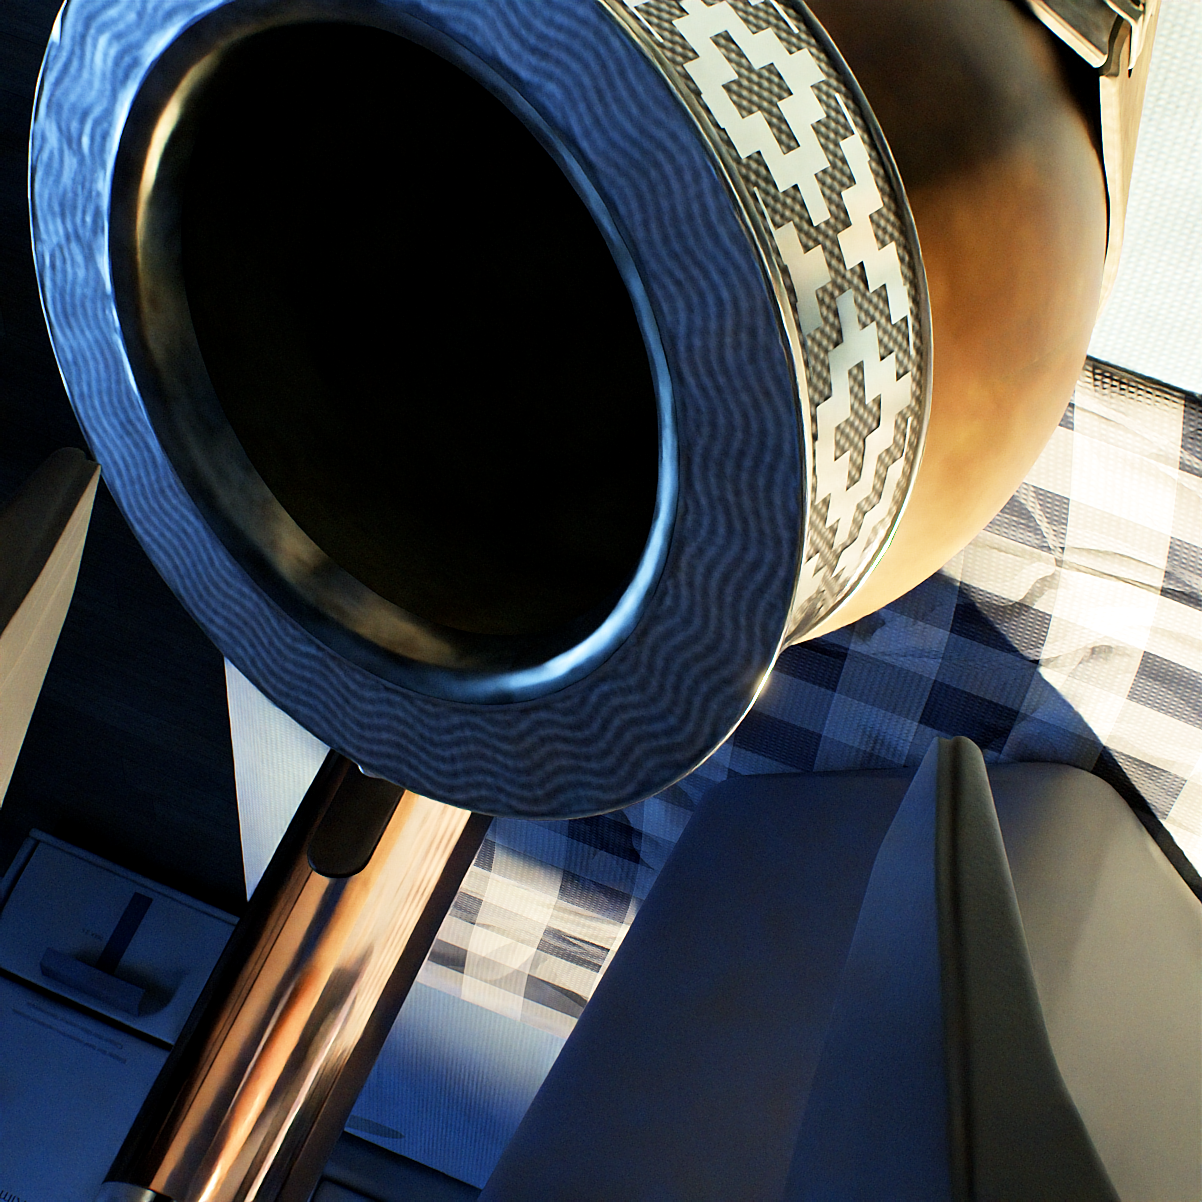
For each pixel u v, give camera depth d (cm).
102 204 22.7
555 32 18.6
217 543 23.8
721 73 19.0
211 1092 34.0
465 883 54.5
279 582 23.5
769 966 41.3
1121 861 40.4
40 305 219.3
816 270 19.3
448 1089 65.8
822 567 20.7
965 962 14.5
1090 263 22.2
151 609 258.0
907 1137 14.1
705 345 19.0
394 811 36.4
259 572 23.6
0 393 234.6
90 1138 290.6
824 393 19.5
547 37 18.7
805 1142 16.2
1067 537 36.6
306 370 25.0
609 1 18.6
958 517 22.4
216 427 23.6
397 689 23.0
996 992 14.3
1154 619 37.3
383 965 35.6
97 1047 296.5
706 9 19.3
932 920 14.9
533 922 54.8
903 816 16.5
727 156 18.6
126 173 22.4
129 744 287.6
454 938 57.2
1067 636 38.6
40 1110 291.8
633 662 20.9
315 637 23.4
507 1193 40.4
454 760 22.9
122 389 23.7
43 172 23.1
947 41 20.6
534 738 22.1
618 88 18.5
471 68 19.3
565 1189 39.8
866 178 19.9
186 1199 33.2
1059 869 39.4
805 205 19.3
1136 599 37.1
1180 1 27.9
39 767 304.2
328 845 36.1
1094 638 38.4
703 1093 39.9
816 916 41.5
